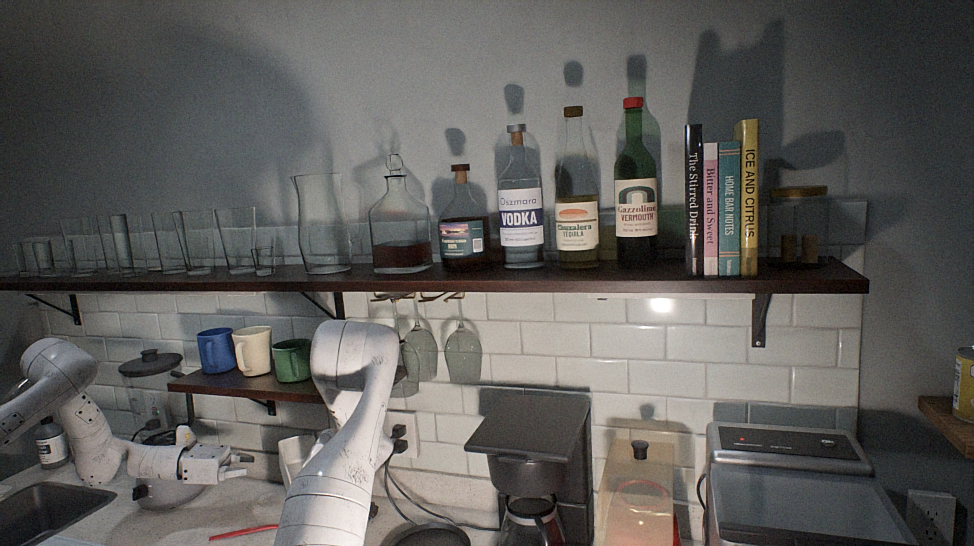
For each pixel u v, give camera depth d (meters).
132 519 1.405
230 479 1.568
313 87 1.306
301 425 1.489
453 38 1.178
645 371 1.164
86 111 1.548
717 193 0.869
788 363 1.071
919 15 0.920
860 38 0.951
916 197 0.966
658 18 1.045
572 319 1.195
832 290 0.828
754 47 1.004
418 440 1.369
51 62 1.558
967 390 0.901
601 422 1.215
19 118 1.638
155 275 1.371
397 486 1.286
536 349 1.233
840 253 1.012
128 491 1.542
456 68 1.187
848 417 1.054
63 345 1.053
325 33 1.271
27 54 1.582
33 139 1.634
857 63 0.959
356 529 0.591
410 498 1.288
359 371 0.705
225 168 1.430
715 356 1.113
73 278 1.420
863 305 1.021
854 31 0.952
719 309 1.095
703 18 1.021
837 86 0.974
